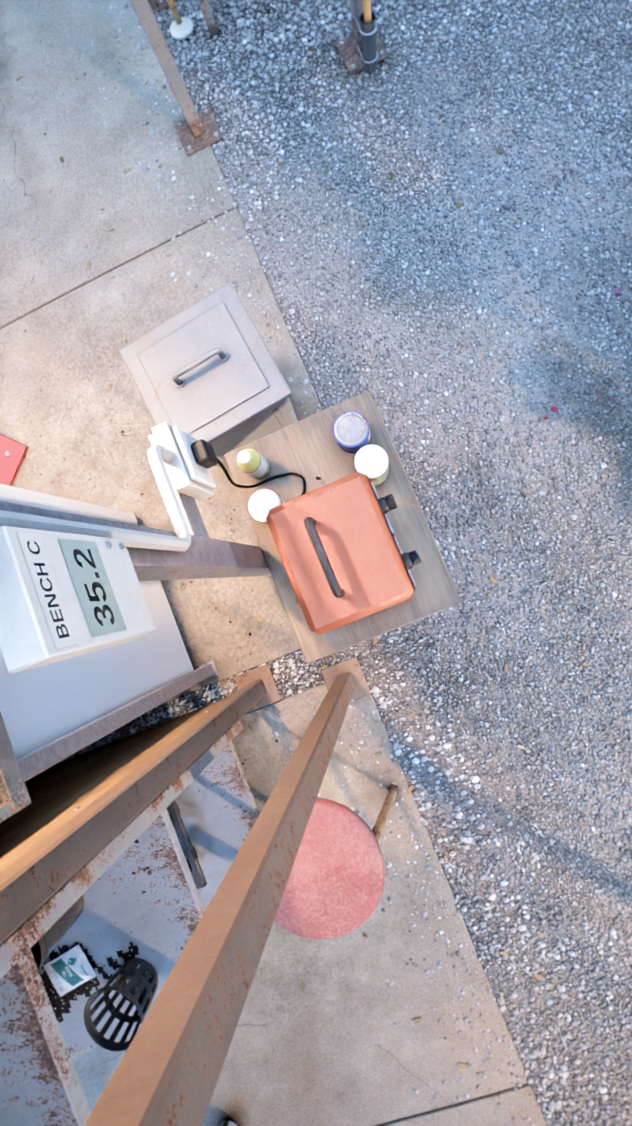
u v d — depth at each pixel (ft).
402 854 4.850
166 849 3.273
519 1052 4.639
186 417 3.722
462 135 5.105
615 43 4.933
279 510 2.607
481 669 4.849
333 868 3.455
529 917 4.672
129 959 3.266
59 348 5.576
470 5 5.158
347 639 3.312
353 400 3.377
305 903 3.467
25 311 5.657
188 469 2.288
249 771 5.082
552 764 4.725
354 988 4.850
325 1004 4.879
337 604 2.541
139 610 1.367
